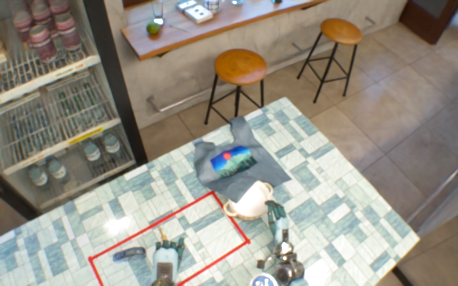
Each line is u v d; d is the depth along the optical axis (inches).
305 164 46.22
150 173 43.90
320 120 91.24
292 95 96.64
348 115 93.16
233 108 92.04
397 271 63.54
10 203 41.80
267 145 47.89
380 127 91.13
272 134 49.20
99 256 36.43
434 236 49.17
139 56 55.06
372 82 103.11
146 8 64.48
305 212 41.64
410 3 120.41
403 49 117.02
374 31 122.76
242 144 47.60
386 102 97.78
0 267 34.07
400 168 82.62
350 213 41.79
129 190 42.12
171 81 79.71
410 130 91.24
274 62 90.31
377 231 40.30
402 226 40.81
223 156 45.15
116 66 36.68
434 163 84.26
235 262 37.23
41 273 34.37
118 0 55.06
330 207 42.23
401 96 100.11
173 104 78.54
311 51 90.96
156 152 81.57
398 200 76.62
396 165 83.18
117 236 38.17
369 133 89.45
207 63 82.46
